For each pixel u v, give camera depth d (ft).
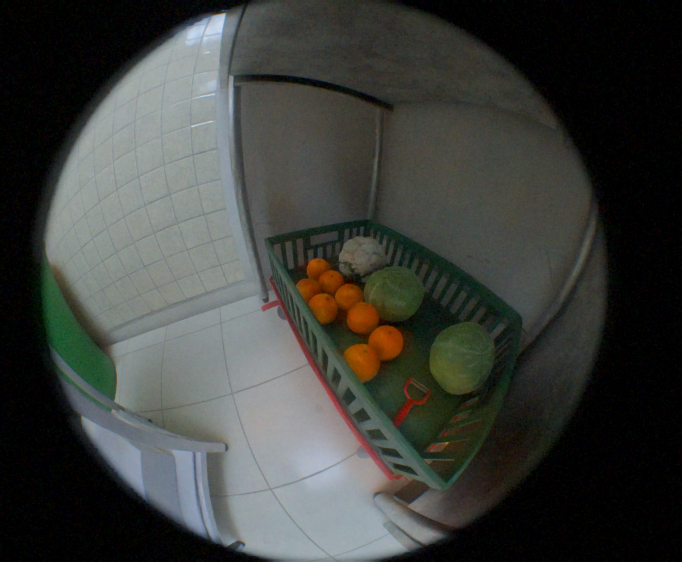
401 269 1.210
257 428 0.991
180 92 0.458
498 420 0.440
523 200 0.647
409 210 1.936
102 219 0.584
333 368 0.733
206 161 1.104
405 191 1.874
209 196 1.323
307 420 1.101
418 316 1.366
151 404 0.806
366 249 1.524
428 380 0.889
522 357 0.700
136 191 0.786
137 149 0.552
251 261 1.776
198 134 0.890
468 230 1.315
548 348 0.367
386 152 1.846
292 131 1.350
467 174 1.081
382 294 1.152
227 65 0.267
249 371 1.432
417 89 0.576
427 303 1.494
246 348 1.642
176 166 0.949
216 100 0.755
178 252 1.413
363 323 1.102
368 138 1.770
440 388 0.823
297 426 1.051
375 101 1.025
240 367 1.453
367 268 1.515
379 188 2.243
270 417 1.093
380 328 1.039
